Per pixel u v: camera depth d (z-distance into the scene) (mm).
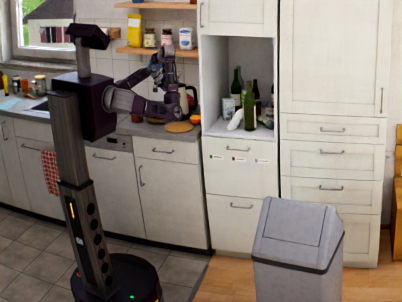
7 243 2391
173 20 3079
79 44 1852
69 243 2616
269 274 1916
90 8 3076
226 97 3072
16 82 3011
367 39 2506
